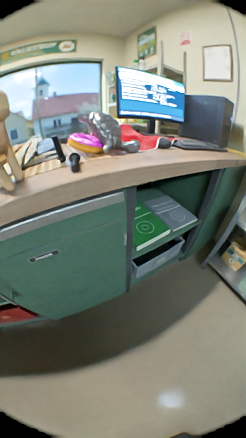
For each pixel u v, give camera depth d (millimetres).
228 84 528
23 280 311
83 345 570
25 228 208
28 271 303
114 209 338
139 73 478
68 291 461
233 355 393
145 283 947
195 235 866
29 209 193
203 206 717
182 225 712
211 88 672
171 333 638
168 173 307
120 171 243
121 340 617
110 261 468
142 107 615
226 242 1057
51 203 210
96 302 670
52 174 236
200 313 721
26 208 189
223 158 415
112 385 359
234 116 649
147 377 405
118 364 484
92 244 370
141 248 610
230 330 560
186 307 774
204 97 582
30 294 362
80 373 407
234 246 796
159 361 491
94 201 255
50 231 279
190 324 670
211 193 641
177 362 468
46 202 204
